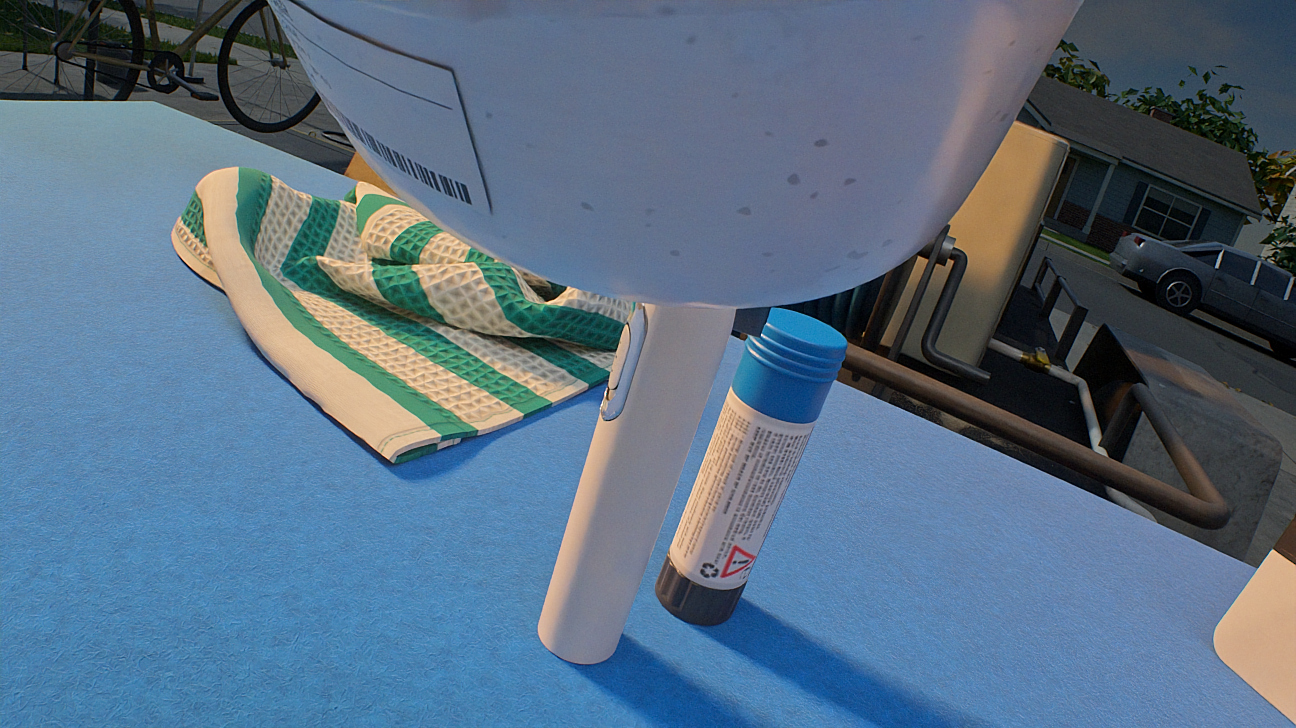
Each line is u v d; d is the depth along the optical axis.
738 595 0.220
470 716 0.164
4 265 0.284
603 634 0.186
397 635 0.180
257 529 0.197
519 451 0.279
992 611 0.262
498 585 0.209
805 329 0.191
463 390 0.304
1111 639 0.262
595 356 0.368
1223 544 0.912
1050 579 0.295
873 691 0.207
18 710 0.123
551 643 0.189
